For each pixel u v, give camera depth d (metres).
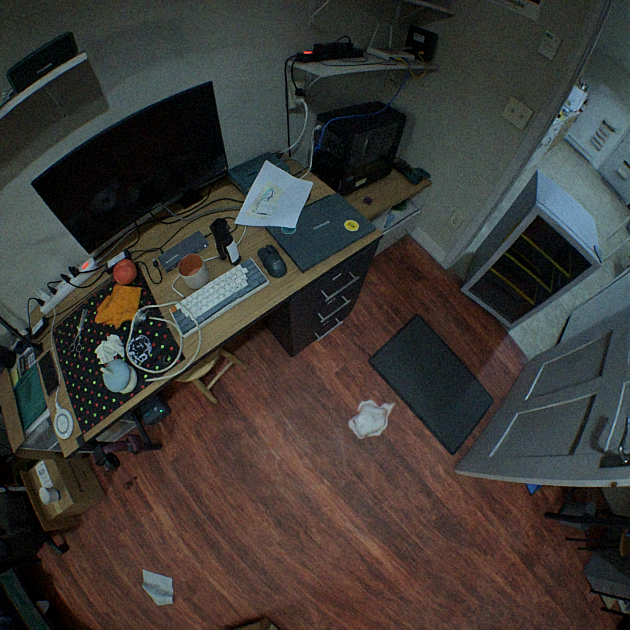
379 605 0.911
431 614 0.851
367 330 1.566
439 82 0.958
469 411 1.376
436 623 0.813
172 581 0.915
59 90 0.356
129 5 0.290
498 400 1.407
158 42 0.443
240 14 0.496
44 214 0.585
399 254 1.794
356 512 1.163
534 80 0.589
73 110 0.434
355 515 1.156
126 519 1.043
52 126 0.418
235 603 0.897
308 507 1.171
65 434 0.580
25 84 0.216
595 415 0.585
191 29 0.465
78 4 0.192
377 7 0.652
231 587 0.944
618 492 0.889
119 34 0.349
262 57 0.682
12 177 0.412
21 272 0.628
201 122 0.623
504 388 1.437
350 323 1.580
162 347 0.724
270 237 0.888
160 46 0.458
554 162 2.834
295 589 0.963
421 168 1.387
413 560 1.033
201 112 0.596
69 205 0.518
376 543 1.087
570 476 0.507
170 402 1.351
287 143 1.109
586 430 0.583
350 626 0.848
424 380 1.450
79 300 0.767
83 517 0.991
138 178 0.627
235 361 1.288
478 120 0.948
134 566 0.917
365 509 1.170
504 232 1.273
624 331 0.664
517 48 0.539
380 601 0.924
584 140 3.121
